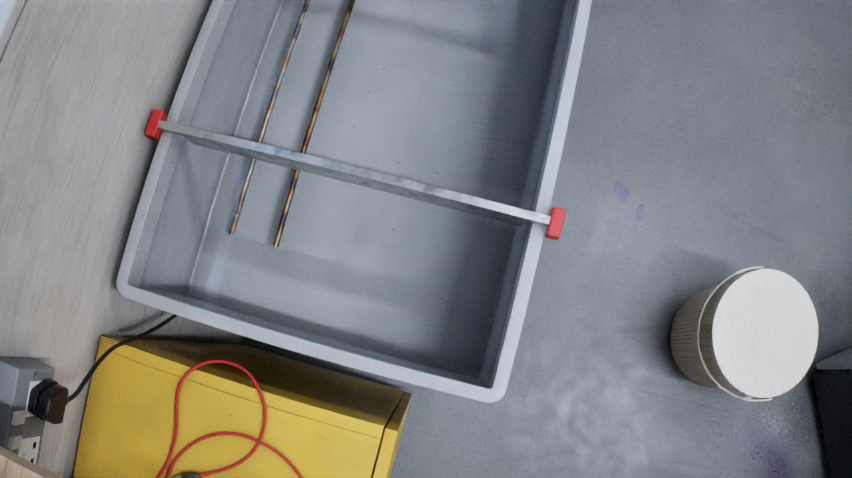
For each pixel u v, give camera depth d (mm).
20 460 464
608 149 1876
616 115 1894
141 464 855
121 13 735
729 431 1742
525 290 864
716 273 1819
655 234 1836
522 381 1765
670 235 1836
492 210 870
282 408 874
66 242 749
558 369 1771
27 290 677
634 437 1740
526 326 1790
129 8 750
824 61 1944
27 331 691
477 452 1731
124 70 787
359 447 866
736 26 1955
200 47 918
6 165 589
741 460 1727
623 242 1831
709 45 1940
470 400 1755
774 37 1952
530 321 1792
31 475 452
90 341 863
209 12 928
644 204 1850
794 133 1896
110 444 859
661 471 1723
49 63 618
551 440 1738
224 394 875
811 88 1925
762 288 1477
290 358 1756
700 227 1841
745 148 1884
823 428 1683
